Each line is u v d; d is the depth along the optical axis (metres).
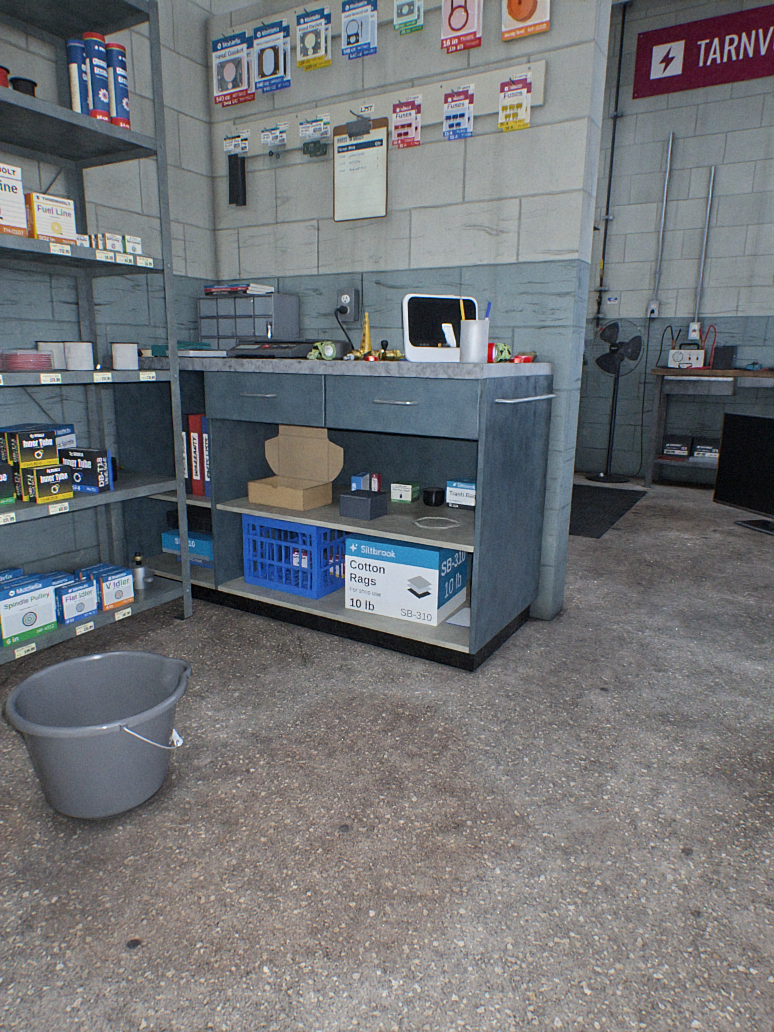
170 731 1.420
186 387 2.813
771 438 3.731
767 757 1.607
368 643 2.202
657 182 4.915
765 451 3.775
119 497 2.090
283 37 2.459
